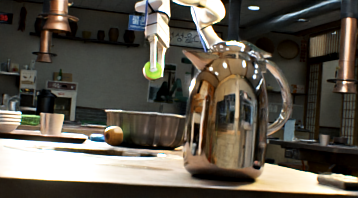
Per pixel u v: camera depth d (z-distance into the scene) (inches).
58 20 145.28
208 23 84.34
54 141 62.14
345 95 385.77
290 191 30.54
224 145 33.30
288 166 246.50
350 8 166.66
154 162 43.59
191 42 419.39
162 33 69.14
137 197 28.40
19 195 27.01
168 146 65.28
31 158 38.49
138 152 56.46
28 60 390.67
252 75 34.29
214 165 33.37
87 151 57.38
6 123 63.34
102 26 403.89
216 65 34.42
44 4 242.18
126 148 60.70
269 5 350.58
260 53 36.44
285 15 352.91
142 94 409.70
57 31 151.10
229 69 34.05
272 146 412.67
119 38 406.67
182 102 375.10
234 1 262.69
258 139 34.03
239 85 33.73
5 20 386.04
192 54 34.93
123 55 407.05
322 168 406.91
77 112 397.95
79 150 57.14
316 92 424.58
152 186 28.61
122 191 28.23
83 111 398.99
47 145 55.19
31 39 391.54
